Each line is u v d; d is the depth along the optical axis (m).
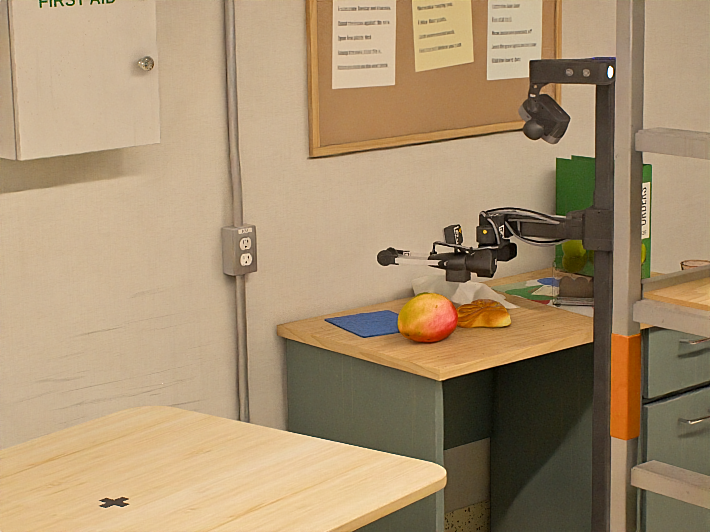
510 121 4.882
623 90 2.525
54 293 4.026
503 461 4.959
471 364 4.067
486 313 4.369
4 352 3.963
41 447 3.444
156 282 4.205
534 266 5.045
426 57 4.643
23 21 3.706
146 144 3.950
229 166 4.295
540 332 4.319
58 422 4.083
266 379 4.466
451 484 4.954
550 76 4.052
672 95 5.331
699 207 5.492
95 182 4.054
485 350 4.158
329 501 3.105
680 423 4.637
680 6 5.296
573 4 4.995
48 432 4.069
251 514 3.047
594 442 4.261
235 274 4.295
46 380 4.045
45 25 3.741
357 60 4.492
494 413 4.958
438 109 4.700
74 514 3.063
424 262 4.296
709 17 5.392
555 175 5.048
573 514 4.779
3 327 3.953
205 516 3.041
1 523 3.024
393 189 4.653
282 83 4.364
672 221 5.416
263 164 4.362
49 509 3.090
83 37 3.805
